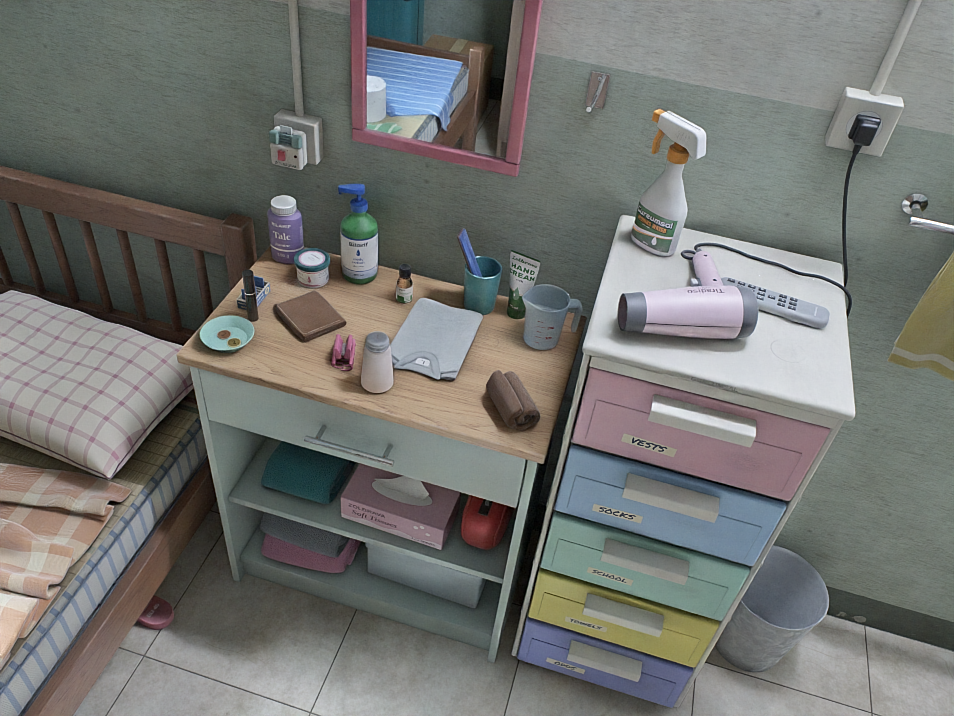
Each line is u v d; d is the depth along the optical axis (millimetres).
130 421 1620
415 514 1676
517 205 1530
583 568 1524
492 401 1425
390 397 1412
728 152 1351
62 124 1718
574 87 1354
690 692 1851
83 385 1630
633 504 1370
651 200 1321
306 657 1835
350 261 1597
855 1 1158
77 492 1587
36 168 1822
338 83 1473
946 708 1875
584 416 1274
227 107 1574
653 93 1323
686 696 1843
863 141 1214
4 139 1793
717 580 1439
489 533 1640
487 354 1515
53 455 1613
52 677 1456
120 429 1599
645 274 1323
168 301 1884
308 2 1391
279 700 1759
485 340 1543
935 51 1170
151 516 1675
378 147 1535
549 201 1505
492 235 1590
